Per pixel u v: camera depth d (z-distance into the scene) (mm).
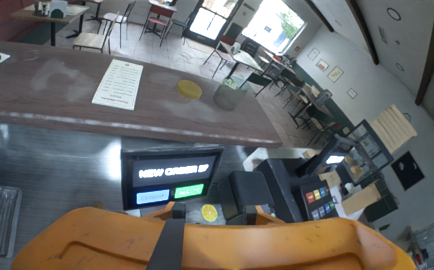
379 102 3449
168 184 384
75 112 271
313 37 5231
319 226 88
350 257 58
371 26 2136
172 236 71
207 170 436
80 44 1315
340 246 66
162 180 367
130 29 3065
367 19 2043
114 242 65
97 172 419
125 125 326
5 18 775
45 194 289
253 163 813
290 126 3813
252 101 722
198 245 74
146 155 315
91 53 398
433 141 2175
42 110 225
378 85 3450
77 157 405
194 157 390
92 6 2652
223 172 681
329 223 90
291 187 671
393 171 2982
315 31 5080
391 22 1469
